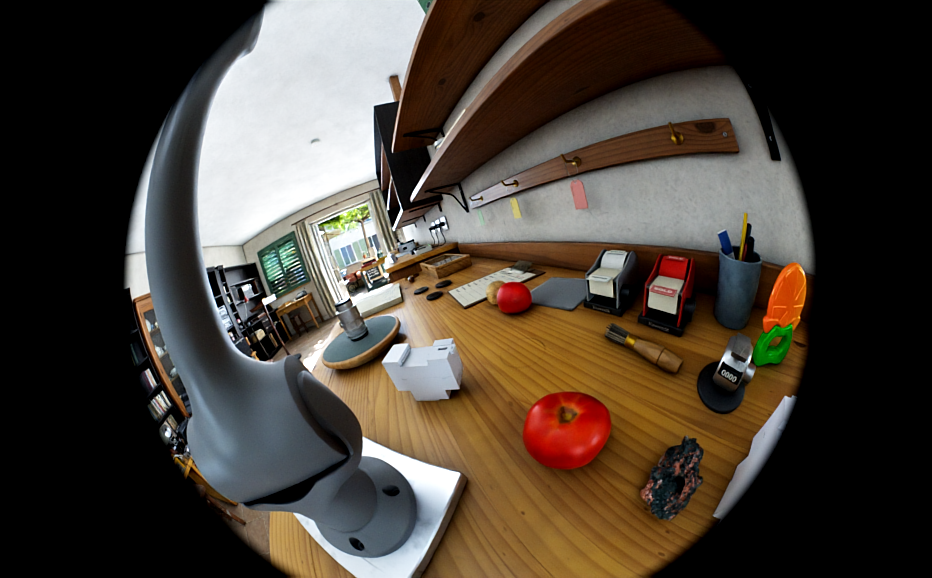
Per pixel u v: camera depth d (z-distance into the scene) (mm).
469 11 145
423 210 1355
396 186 1008
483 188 721
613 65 112
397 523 60
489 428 163
